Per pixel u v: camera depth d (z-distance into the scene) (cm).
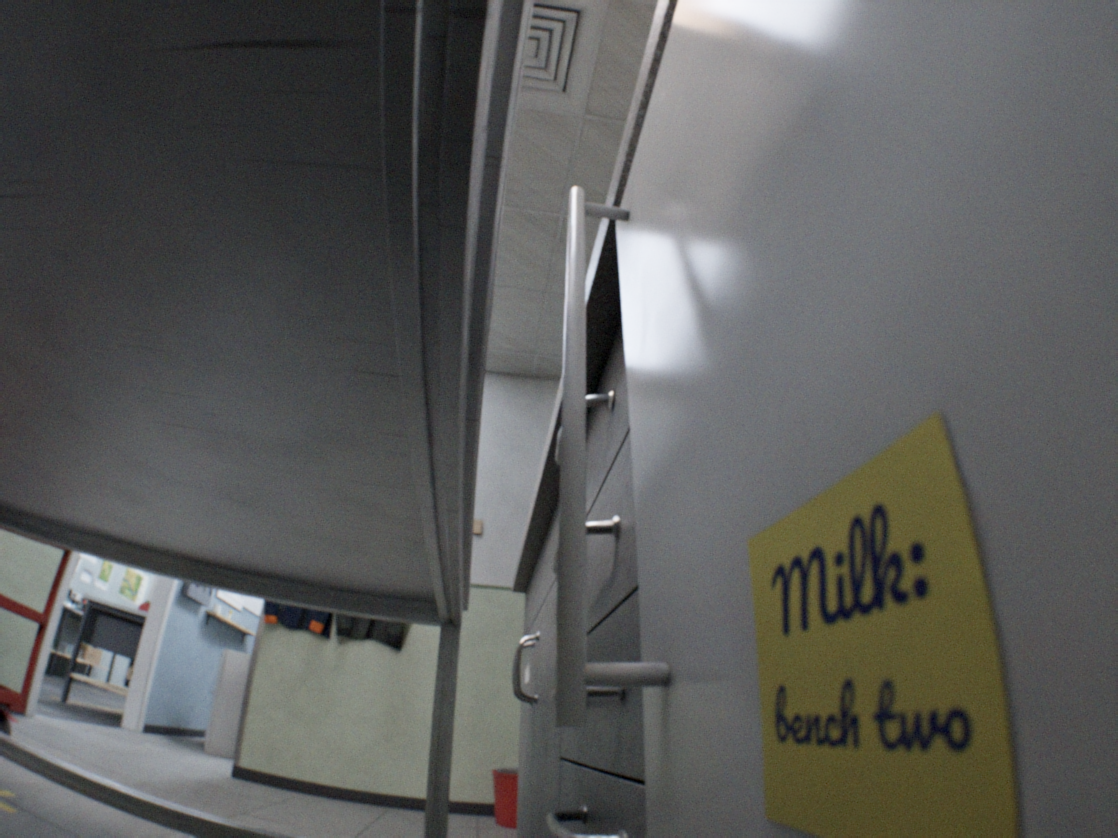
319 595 92.0
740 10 17.6
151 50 17.5
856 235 10.5
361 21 18.4
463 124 18.9
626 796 31.8
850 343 10.5
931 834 5.5
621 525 44.8
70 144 20.3
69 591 440.3
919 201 8.5
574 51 204.8
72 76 17.3
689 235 22.5
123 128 20.4
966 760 5.5
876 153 9.8
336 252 28.8
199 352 35.8
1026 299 6.0
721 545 15.8
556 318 341.8
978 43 6.5
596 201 269.8
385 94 17.7
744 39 17.2
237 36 18.0
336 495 56.3
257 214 26.2
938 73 7.7
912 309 8.6
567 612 19.1
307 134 22.6
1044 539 5.3
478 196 24.6
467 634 271.8
